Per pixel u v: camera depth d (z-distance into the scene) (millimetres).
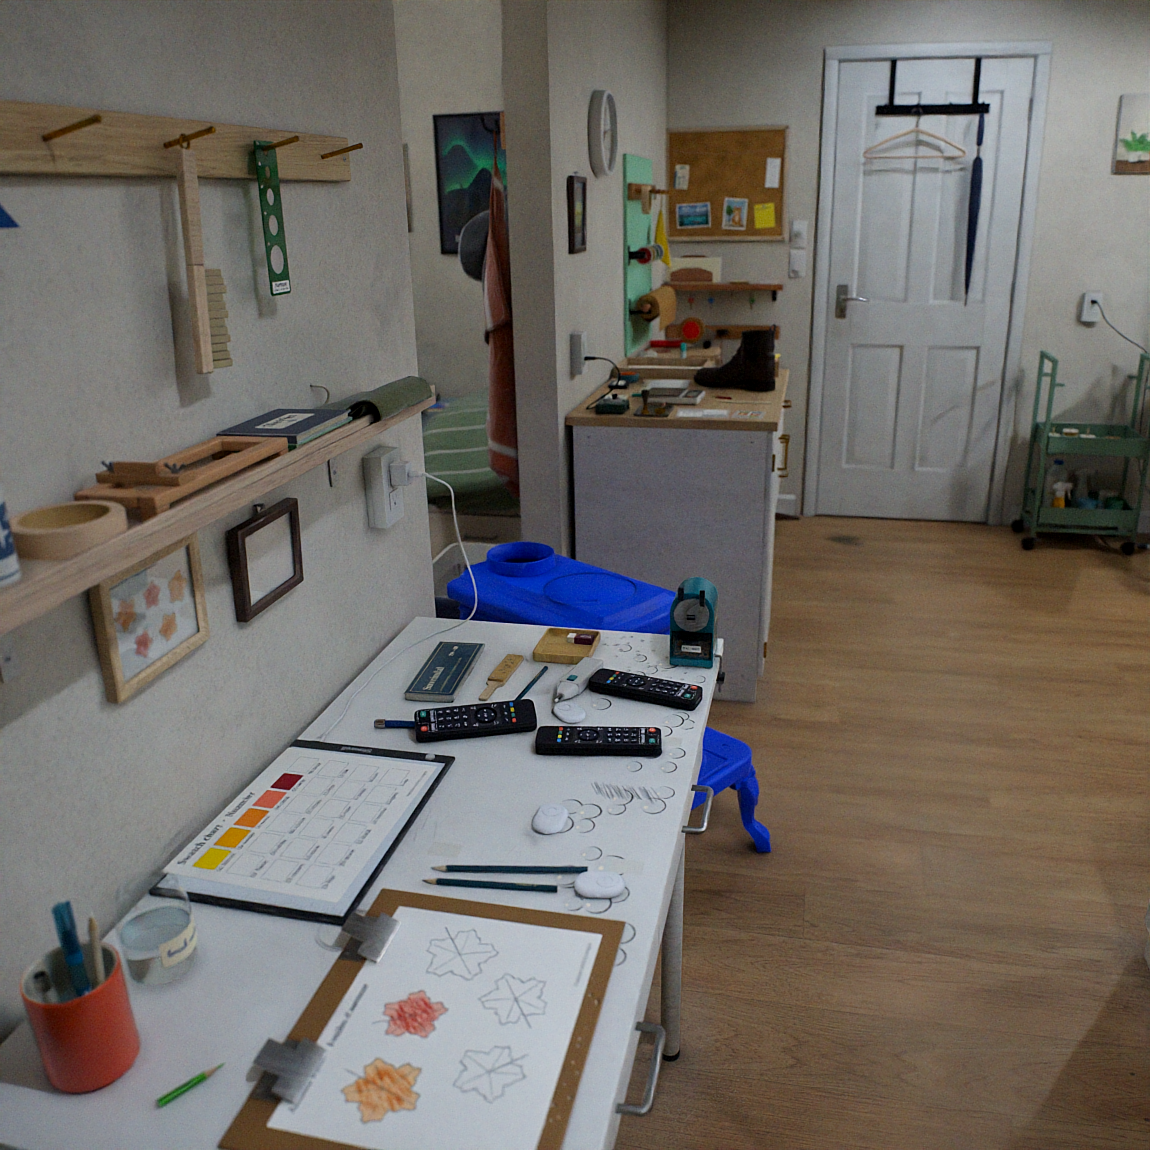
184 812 1160
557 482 2847
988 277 4272
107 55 952
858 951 2000
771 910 2127
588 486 2906
